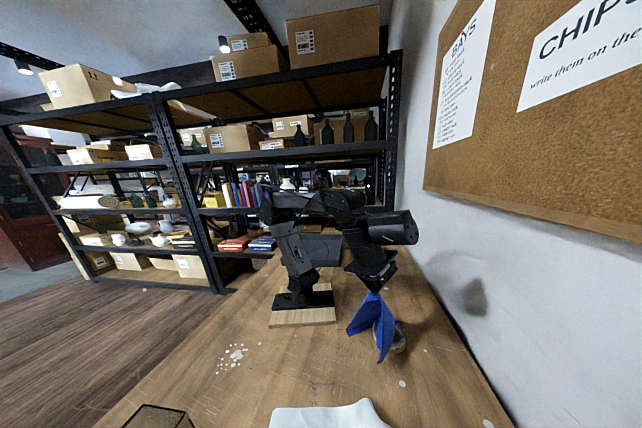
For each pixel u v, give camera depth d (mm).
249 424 303
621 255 182
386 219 286
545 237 256
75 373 1056
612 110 163
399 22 1180
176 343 1222
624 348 180
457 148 424
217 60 1163
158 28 1563
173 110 1433
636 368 172
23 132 4234
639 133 147
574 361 223
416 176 847
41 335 1341
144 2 1334
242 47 1173
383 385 349
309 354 417
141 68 2093
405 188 1058
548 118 219
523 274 292
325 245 1057
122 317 1485
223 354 427
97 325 1412
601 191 171
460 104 409
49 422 840
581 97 186
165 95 1154
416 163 846
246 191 1333
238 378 374
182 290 1818
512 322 314
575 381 222
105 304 1658
